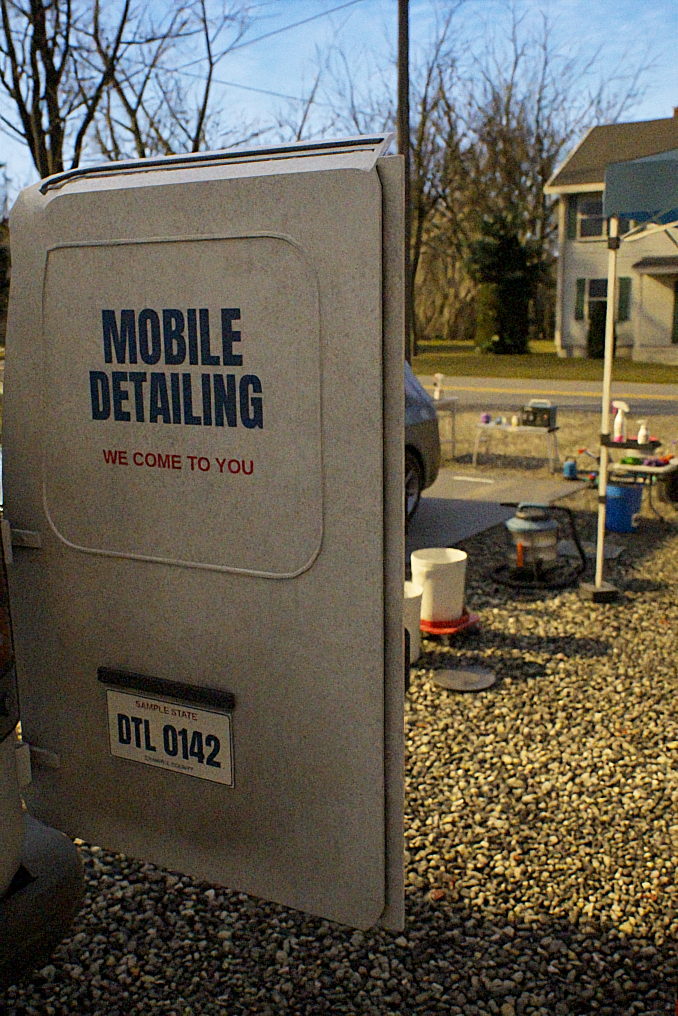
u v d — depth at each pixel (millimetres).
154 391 1692
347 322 1493
